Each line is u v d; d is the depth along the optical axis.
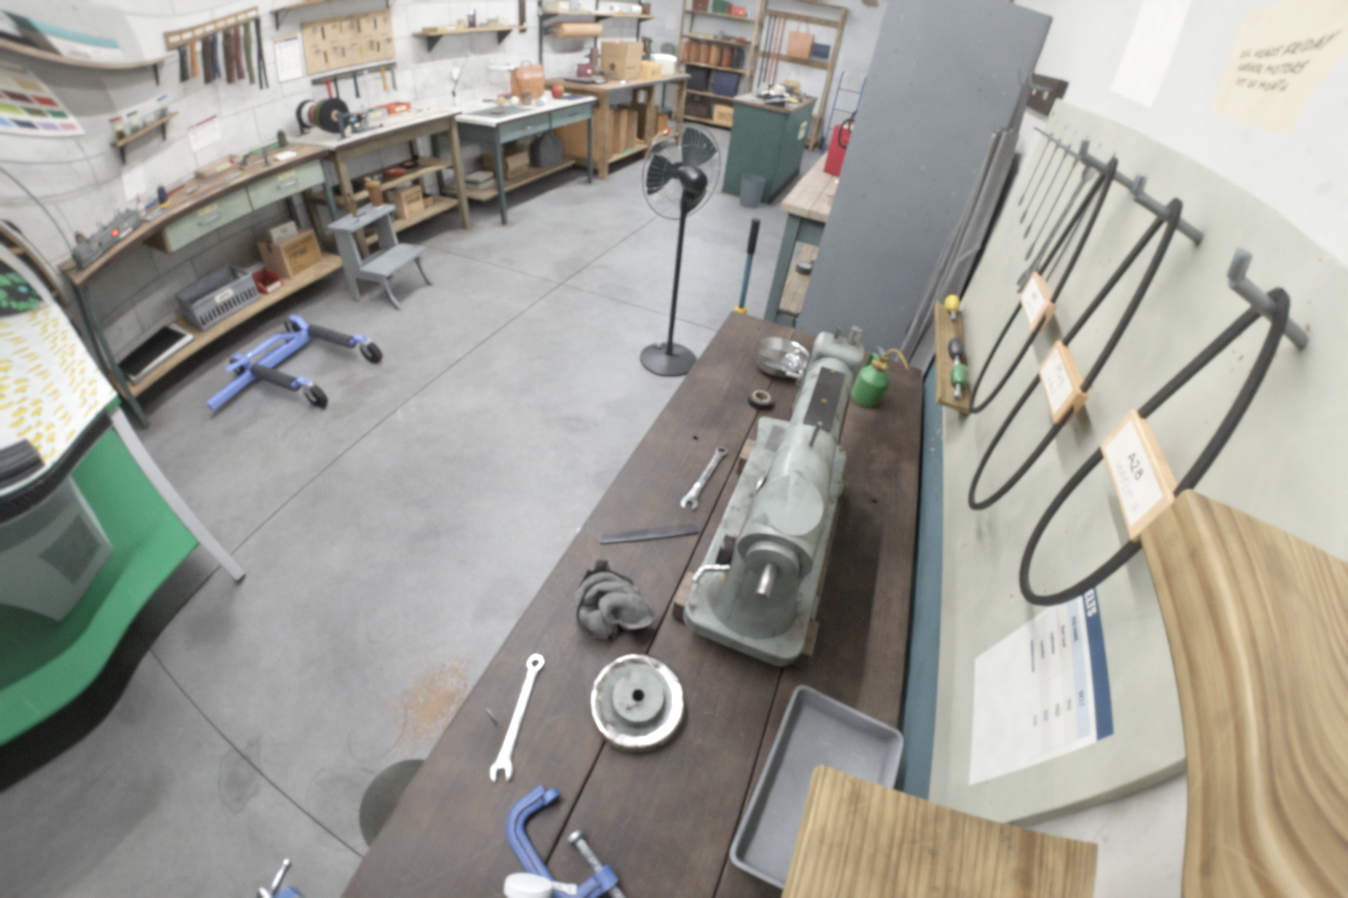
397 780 1.059
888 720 0.675
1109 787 0.278
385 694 1.350
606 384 2.531
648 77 5.051
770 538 0.518
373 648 1.441
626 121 4.992
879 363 1.148
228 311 2.257
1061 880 0.258
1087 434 0.483
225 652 1.314
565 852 0.516
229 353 2.345
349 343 2.373
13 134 1.154
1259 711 0.061
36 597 0.867
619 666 0.668
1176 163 0.417
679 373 2.649
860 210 1.576
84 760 0.855
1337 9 0.224
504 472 2.033
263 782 1.080
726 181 4.977
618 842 0.532
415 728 1.299
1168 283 0.404
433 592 1.613
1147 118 0.524
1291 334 0.225
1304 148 0.238
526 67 3.777
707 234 4.158
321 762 1.172
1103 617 0.365
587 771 0.586
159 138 1.696
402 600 1.573
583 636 0.715
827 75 6.467
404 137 2.848
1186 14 0.412
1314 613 0.077
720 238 4.128
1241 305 0.298
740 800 0.583
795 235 2.483
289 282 2.574
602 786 0.576
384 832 0.491
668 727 0.618
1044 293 0.605
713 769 0.607
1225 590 0.082
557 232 3.839
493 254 3.446
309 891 0.900
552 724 0.621
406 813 0.513
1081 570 0.419
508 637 0.698
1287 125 0.255
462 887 0.467
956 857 0.274
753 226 1.482
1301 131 0.240
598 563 0.767
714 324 3.089
